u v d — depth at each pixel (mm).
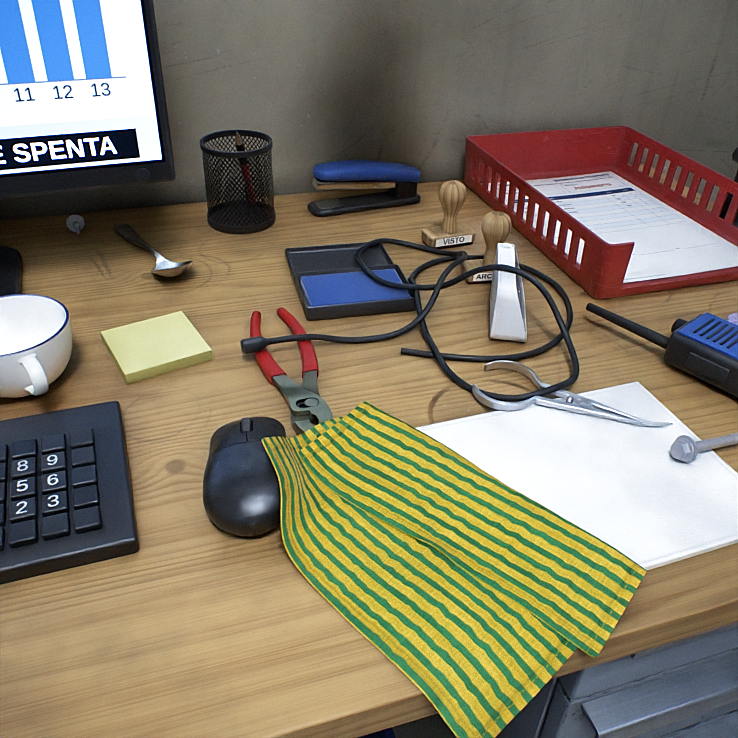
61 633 405
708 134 1117
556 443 547
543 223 812
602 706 551
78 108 614
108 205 895
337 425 544
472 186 969
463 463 513
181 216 878
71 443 502
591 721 541
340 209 892
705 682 569
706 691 563
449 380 617
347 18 858
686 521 485
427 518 477
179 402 580
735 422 583
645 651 474
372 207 908
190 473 514
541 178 1015
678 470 527
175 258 786
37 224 846
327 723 371
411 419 572
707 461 536
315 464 514
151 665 391
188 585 435
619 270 722
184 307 702
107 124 629
